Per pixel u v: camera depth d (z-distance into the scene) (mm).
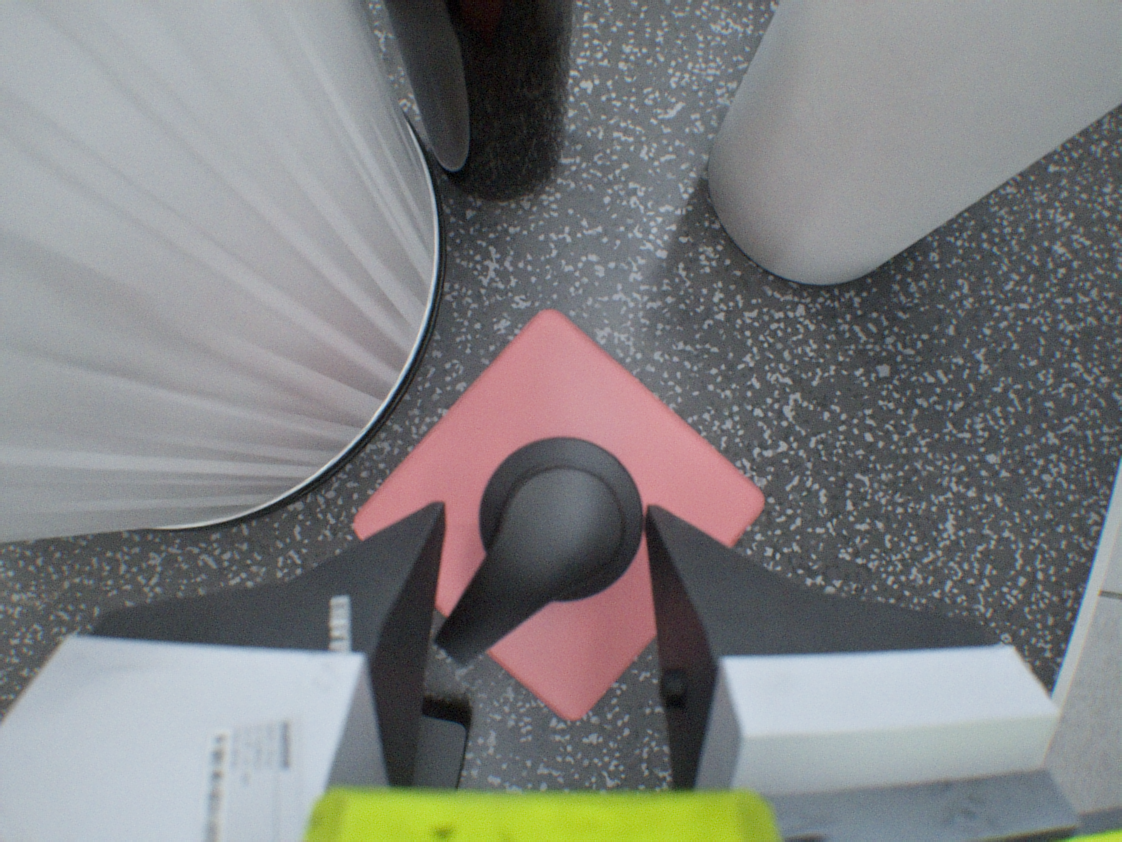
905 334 309
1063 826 66
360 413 271
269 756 62
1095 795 253
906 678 74
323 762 62
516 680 291
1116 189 320
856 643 83
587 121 312
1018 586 302
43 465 124
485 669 291
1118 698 263
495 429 170
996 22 130
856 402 306
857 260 272
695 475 172
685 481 171
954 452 306
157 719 65
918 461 305
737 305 307
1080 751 271
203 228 119
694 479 172
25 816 53
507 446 168
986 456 306
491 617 117
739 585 98
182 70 95
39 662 284
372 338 236
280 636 81
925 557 301
